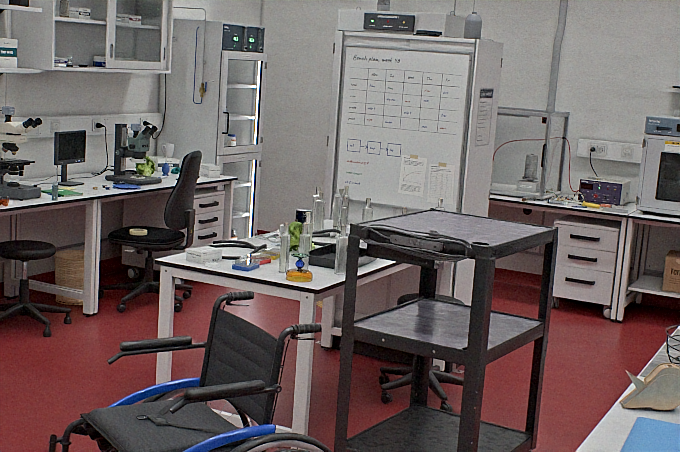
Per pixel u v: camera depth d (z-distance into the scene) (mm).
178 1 7828
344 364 3906
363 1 8450
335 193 5835
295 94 8832
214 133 7575
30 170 6672
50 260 6953
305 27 8717
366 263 4670
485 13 7998
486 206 5846
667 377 2410
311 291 4123
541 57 7840
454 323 4048
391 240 3730
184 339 3357
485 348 3627
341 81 5757
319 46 8677
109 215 7324
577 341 6527
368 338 3839
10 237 6486
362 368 5644
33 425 4490
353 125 5740
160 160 7453
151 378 5227
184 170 6423
